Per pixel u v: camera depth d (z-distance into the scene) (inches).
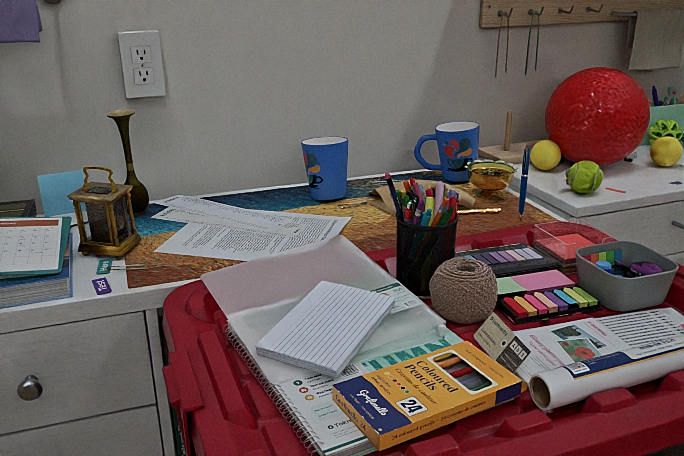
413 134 60.83
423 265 35.88
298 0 53.00
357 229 46.06
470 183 54.86
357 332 30.17
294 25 53.58
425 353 30.62
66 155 50.95
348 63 56.29
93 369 38.93
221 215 48.61
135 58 49.00
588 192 52.25
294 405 27.09
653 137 63.02
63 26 47.82
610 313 34.80
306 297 33.04
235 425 26.29
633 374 27.98
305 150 49.83
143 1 49.09
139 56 49.05
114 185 41.13
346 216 48.33
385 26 56.29
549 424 25.62
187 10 50.37
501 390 26.93
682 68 69.18
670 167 58.95
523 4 59.51
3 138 49.00
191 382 28.33
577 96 55.32
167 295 38.67
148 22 49.70
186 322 33.36
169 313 34.21
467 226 46.35
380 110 58.84
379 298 32.57
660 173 57.42
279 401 28.24
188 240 44.55
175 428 43.14
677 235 55.07
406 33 57.17
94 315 37.68
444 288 33.36
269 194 52.91
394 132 60.08
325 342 29.64
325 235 45.05
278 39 53.52
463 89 61.01
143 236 45.34
